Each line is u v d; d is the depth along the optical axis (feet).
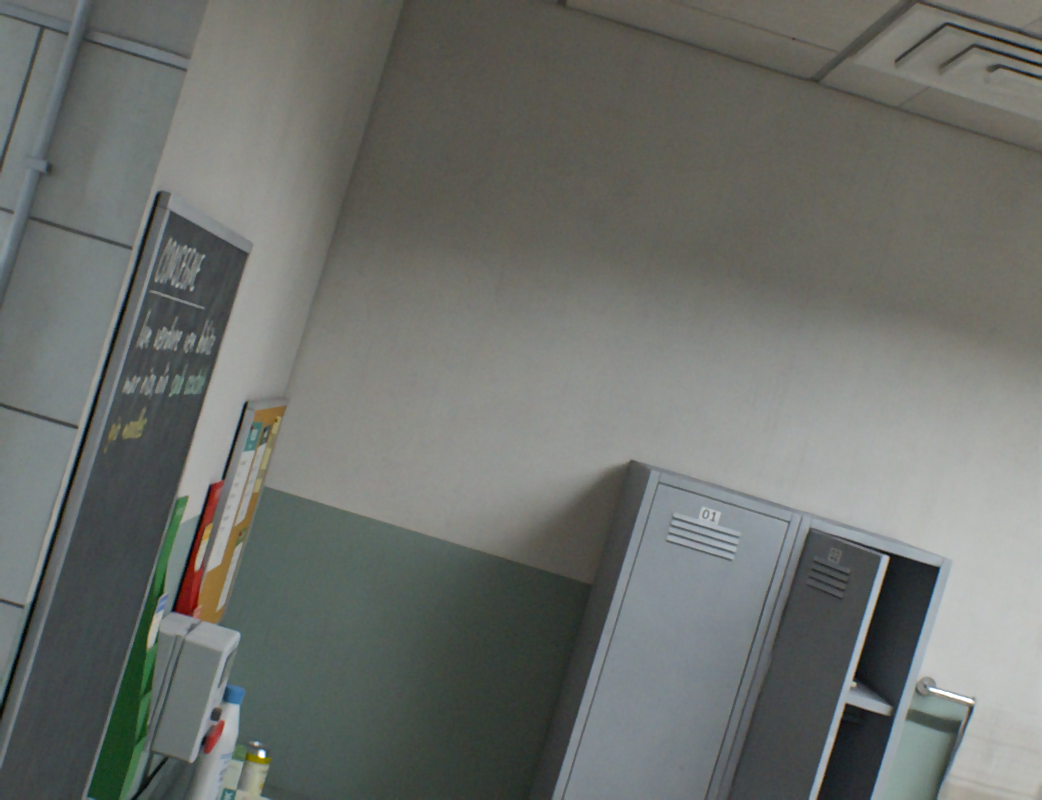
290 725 13.896
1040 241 14.008
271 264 10.705
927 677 13.958
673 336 13.949
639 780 12.324
